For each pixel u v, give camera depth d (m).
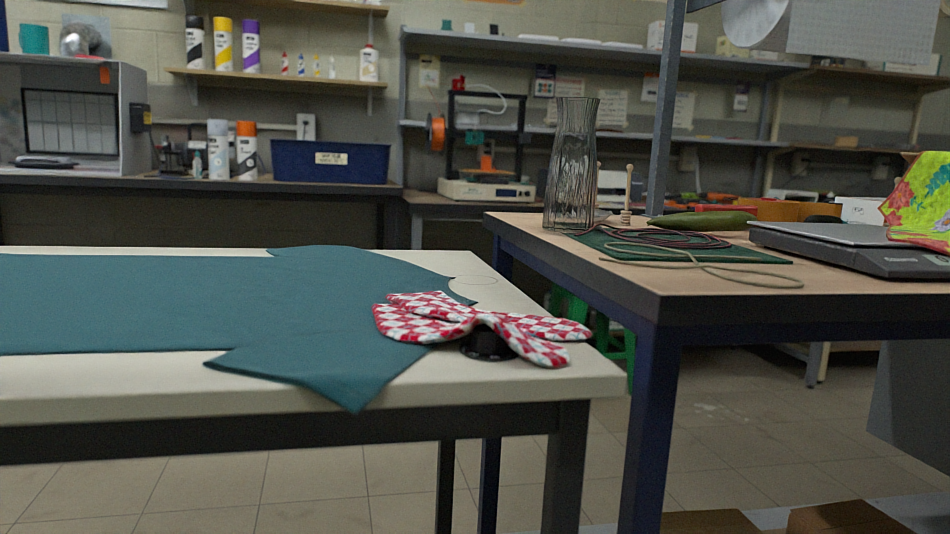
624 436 2.256
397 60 2.735
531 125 2.925
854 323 0.691
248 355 0.585
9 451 0.519
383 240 2.819
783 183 3.285
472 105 2.846
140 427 0.539
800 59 3.161
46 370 0.538
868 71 2.959
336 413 0.575
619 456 2.105
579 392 0.592
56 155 2.341
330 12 2.626
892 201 0.995
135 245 2.654
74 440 0.529
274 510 1.705
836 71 2.960
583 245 0.868
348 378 0.537
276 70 2.636
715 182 3.197
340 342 0.636
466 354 0.622
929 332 0.717
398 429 0.592
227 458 1.966
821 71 2.984
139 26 2.493
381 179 2.296
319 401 0.538
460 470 1.964
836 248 0.775
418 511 1.734
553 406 0.623
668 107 1.254
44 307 0.707
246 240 2.750
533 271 3.076
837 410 2.591
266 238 2.765
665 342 0.636
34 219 2.550
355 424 0.581
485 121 2.874
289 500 1.756
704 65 2.977
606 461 2.067
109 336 0.620
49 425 0.522
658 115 1.266
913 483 2.022
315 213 2.790
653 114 3.048
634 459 0.671
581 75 2.930
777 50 1.132
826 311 0.632
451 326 0.684
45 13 2.415
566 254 0.817
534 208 2.323
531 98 2.900
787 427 2.401
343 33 2.665
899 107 3.347
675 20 1.221
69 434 0.527
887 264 0.714
